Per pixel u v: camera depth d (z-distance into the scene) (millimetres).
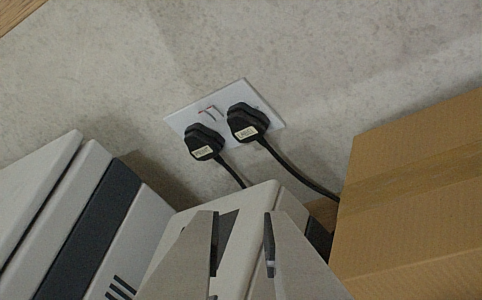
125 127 911
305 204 885
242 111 795
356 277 588
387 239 595
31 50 851
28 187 757
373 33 693
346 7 679
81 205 762
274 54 748
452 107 667
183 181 963
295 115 807
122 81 847
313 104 787
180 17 747
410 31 679
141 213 826
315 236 717
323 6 685
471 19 650
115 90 863
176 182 969
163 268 182
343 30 700
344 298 167
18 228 704
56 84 885
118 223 794
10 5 474
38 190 738
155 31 772
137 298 164
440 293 572
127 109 883
